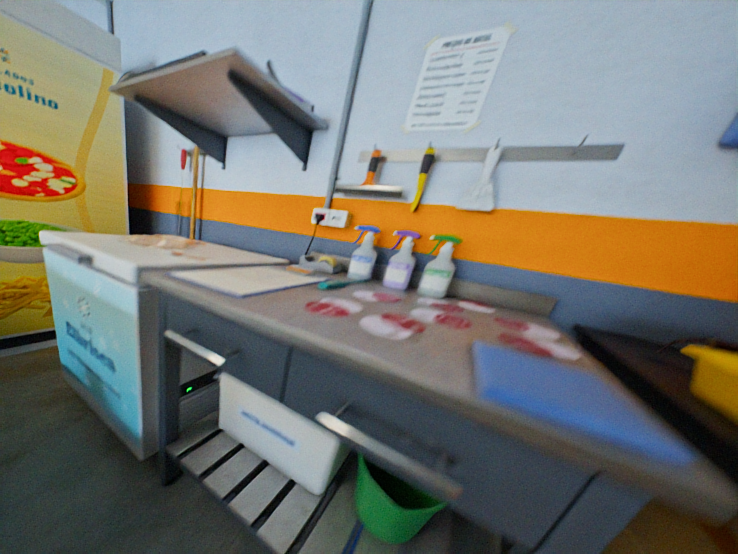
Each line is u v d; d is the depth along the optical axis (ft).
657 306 1.809
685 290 1.731
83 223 3.992
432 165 2.367
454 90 2.179
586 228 1.921
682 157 1.639
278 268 2.476
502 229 2.184
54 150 3.491
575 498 0.724
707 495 0.535
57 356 3.864
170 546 1.871
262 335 1.249
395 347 1.030
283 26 2.873
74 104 3.497
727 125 1.534
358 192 2.608
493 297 2.252
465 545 2.156
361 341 1.040
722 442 0.754
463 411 0.759
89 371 2.588
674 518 1.323
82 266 2.174
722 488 0.544
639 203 1.766
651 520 1.295
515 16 1.912
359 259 2.496
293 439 1.870
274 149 3.233
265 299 1.426
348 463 2.772
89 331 2.371
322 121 2.701
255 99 2.232
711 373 0.961
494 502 0.826
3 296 3.564
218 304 1.273
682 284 1.733
